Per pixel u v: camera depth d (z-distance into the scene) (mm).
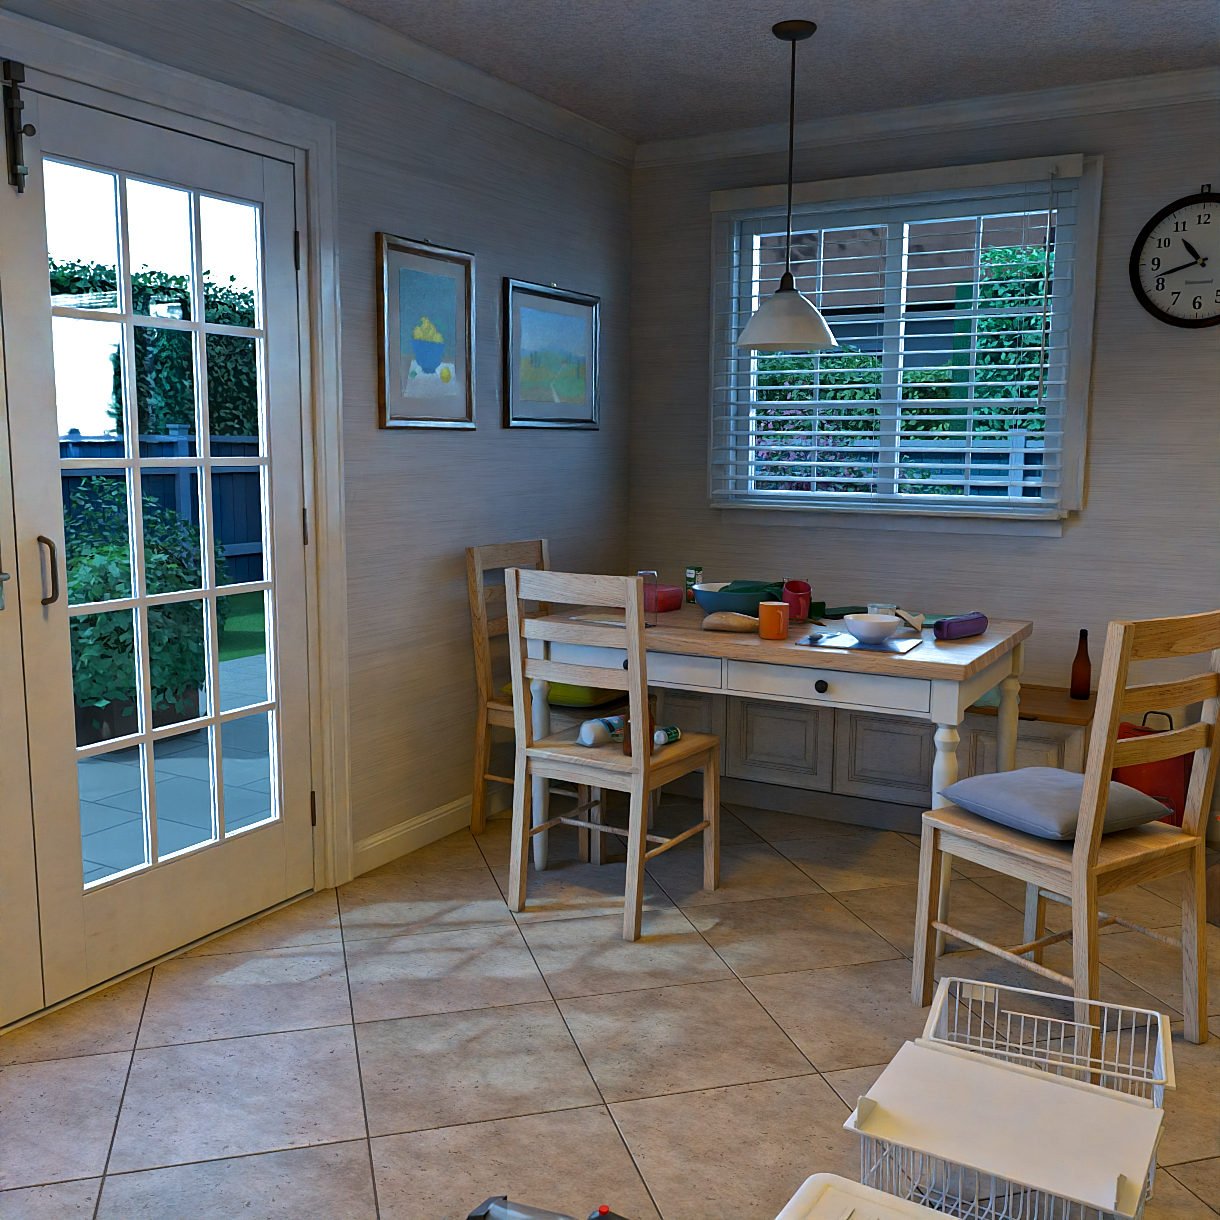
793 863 3706
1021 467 4010
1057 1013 2737
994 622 3577
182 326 2897
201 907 3074
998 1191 2083
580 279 4432
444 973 2921
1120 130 3838
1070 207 3828
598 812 3648
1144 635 2308
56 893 2700
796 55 3571
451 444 3831
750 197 4337
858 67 3680
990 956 3040
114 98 2675
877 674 3040
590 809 3687
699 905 3364
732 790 4294
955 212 4161
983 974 2936
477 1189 2078
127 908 2873
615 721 3339
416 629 3745
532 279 4159
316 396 3275
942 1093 1943
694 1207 2033
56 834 2689
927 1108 1899
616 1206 2035
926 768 3950
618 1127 2271
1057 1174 1730
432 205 3661
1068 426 4001
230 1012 2714
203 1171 2124
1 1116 2292
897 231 4268
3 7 2436
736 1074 2463
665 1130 2260
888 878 3581
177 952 3020
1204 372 3801
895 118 4143
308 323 3245
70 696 2694
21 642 2586
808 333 3323
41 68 2507
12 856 2598
